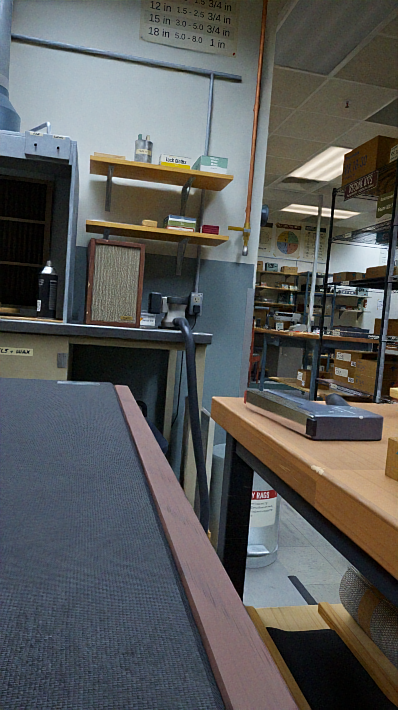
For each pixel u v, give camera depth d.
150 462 0.323
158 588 0.163
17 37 2.196
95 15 2.273
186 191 2.416
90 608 0.149
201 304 2.436
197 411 1.740
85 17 2.265
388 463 0.390
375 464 0.424
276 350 8.381
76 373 2.384
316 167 5.803
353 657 0.646
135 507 0.230
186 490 1.846
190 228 2.223
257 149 2.481
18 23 2.209
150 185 2.386
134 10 2.307
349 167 3.970
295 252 8.901
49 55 2.246
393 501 0.333
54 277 1.808
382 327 3.313
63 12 2.244
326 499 0.379
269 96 2.472
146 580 0.168
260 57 2.392
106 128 2.323
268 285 8.849
